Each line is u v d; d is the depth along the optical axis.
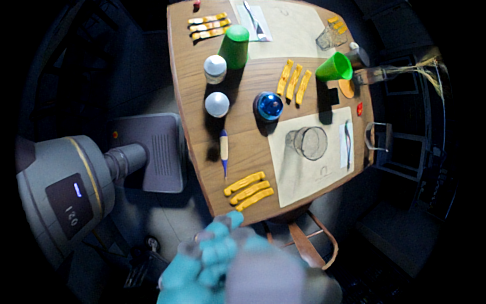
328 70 0.280
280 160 0.371
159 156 0.766
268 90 0.338
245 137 0.348
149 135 0.739
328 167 0.403
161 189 0.798
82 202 0.172
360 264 0.975
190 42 0.289
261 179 0.372
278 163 0.371
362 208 1.598
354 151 0.417
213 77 0.248
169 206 1.109
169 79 0.954
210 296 0.052
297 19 0.311
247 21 0.293
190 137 0.329
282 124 0.356
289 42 0.323
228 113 0.333
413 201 0.733
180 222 1.148
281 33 0.315
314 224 1.406
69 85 0.396
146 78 0.917
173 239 1.170
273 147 0.362
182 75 0.302
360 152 0.425
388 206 1.379
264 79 0.332
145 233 1.117
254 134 0.350
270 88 0.338
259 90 0.335
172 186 0.806
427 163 0.437
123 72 0.861
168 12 0.254
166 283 0.054
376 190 1.619
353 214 1.562
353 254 1.255
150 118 0.725
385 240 0.838
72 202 0.135
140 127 0.722
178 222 1.146
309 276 0.057
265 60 0.324
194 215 1.155
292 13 0.305
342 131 0.389
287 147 0.368
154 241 1.085
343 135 0.392
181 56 0.292
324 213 1.402
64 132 0.565
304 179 0.394
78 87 0.717
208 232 0.161
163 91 0.962
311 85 0.352
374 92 1.286
